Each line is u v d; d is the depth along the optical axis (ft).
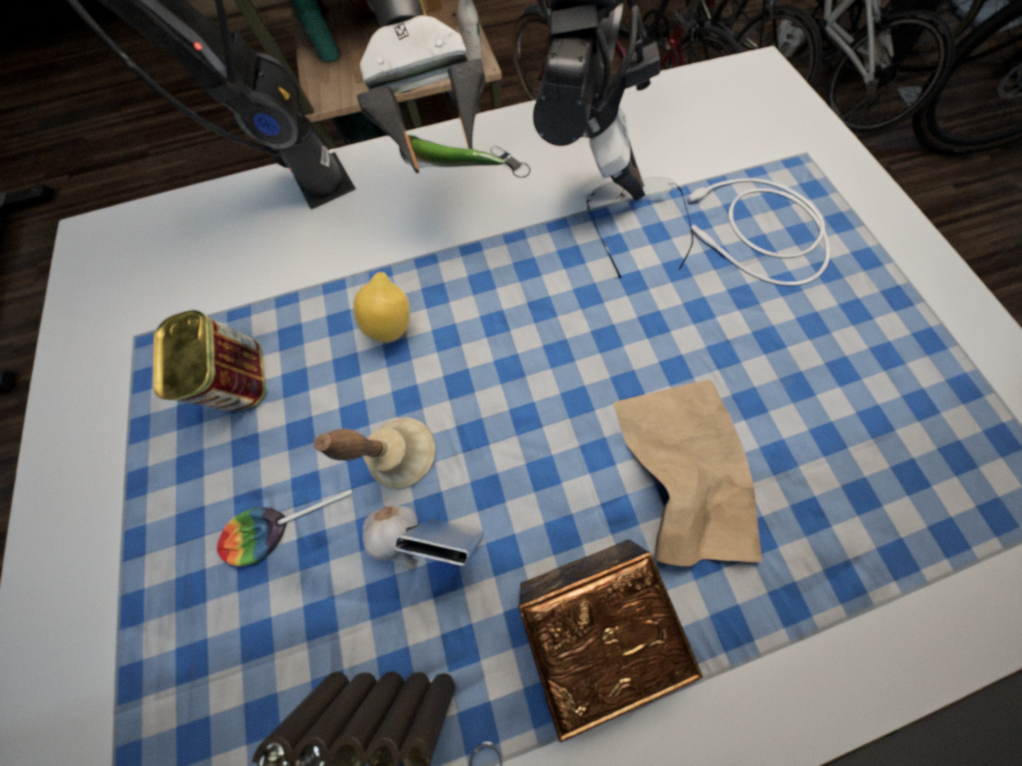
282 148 1.395
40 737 1.002
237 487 1.231
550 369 1.356
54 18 7.100
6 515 4.007
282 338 1.421
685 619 1.076
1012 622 1.054
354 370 1.369
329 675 1.030
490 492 1.211
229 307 1.478
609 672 0.860
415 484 1.224
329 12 3.891
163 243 1.598
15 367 4.640
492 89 3.632
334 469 1.246
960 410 1.273
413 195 1.661
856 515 1.163
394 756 0.767
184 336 1.140
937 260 1.492
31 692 1.039
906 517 1.158
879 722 0.982
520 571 1.129
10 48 7.096
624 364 1.357
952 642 1.041
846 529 1.150
